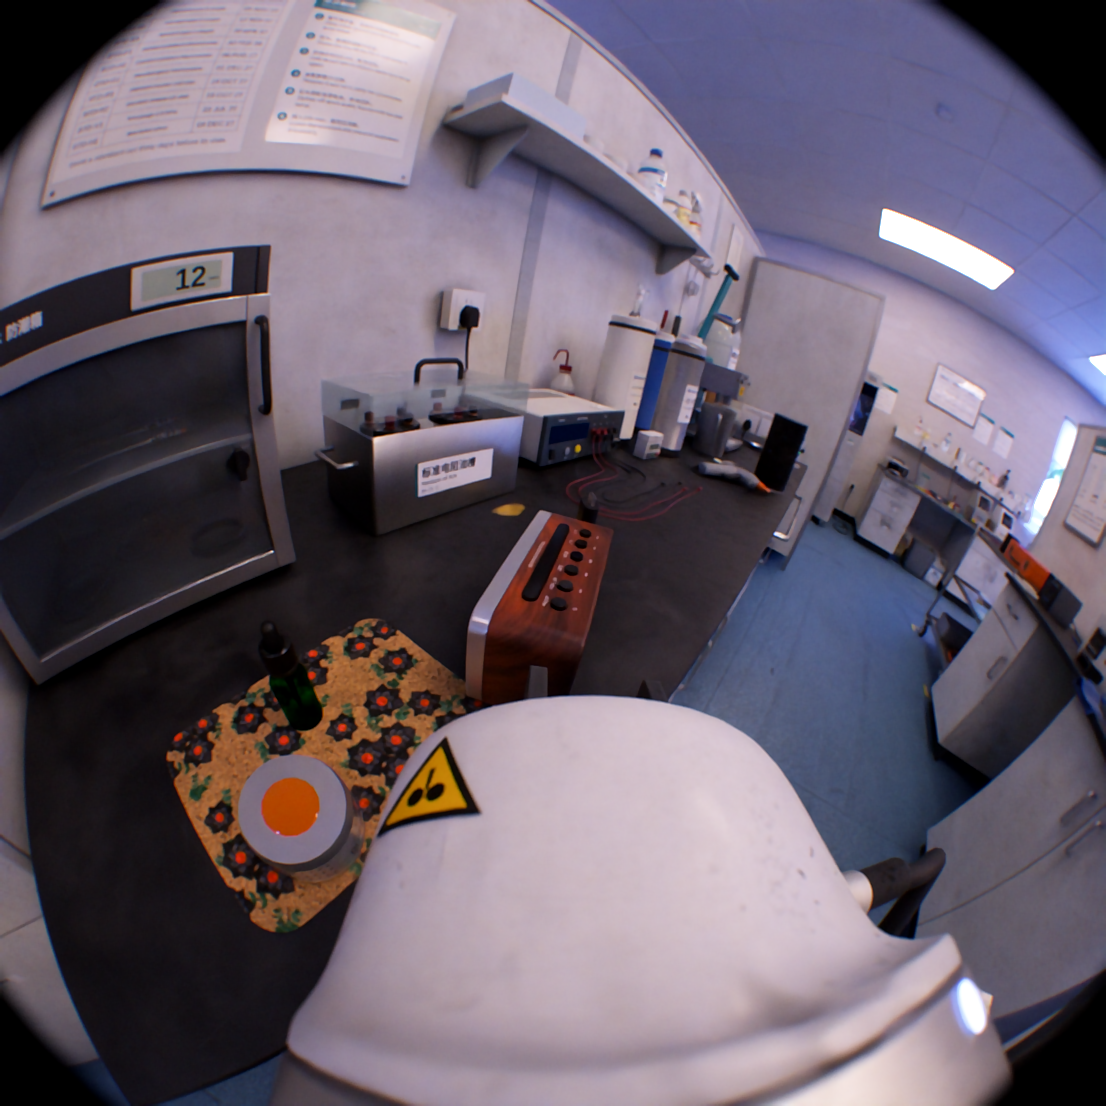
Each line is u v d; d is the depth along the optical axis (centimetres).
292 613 32.3
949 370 228.5
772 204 221.9
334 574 38.1
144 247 19.9
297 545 41.0
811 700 140.4
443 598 38.2
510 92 31.2
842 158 106.9
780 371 189.5
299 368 51.5
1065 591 65.5
